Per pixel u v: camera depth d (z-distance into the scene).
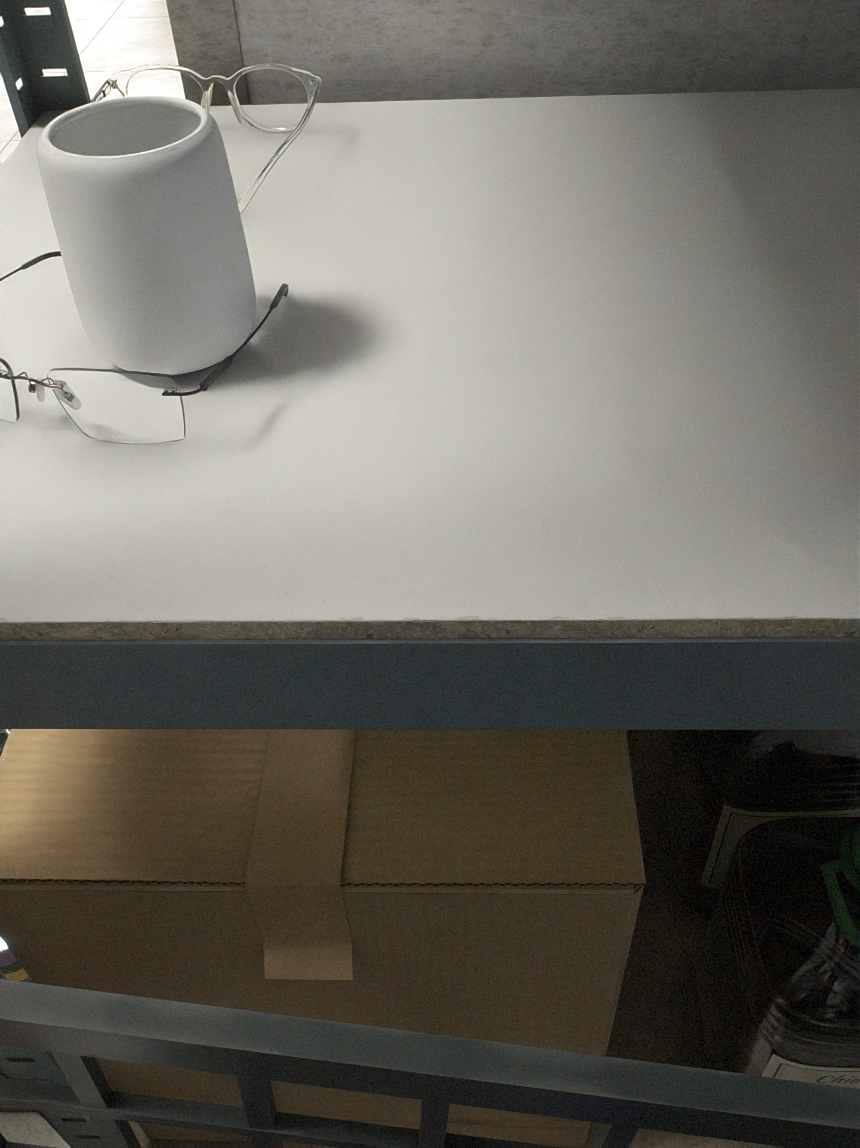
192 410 0.440
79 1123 0.717
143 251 0.405
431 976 0.577
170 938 0.548
